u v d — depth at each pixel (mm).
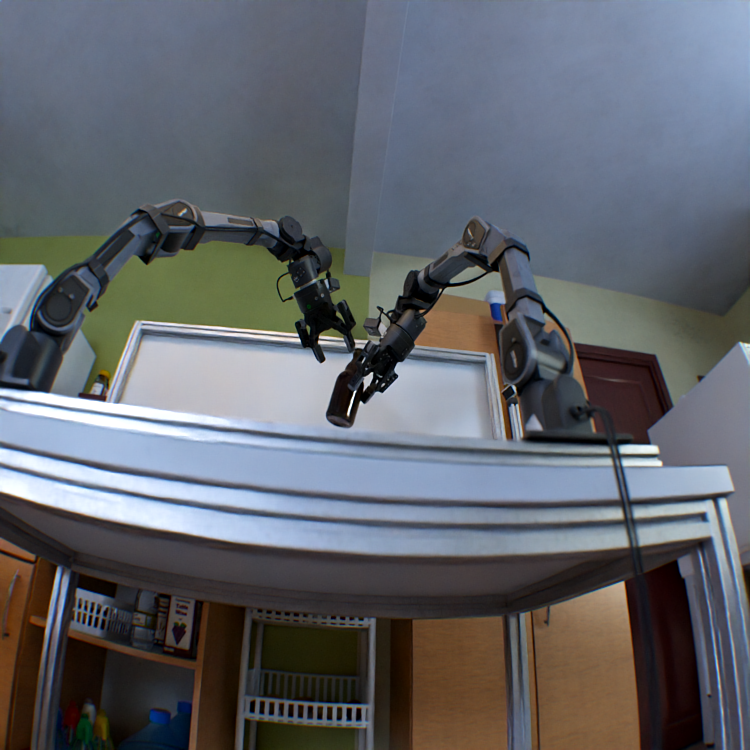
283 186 2176
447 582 732
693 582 1503
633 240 2346
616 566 546
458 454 402
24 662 772
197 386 1163
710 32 1297
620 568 534
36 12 1238
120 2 1319
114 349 1946
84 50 1455
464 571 642
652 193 2064
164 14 1405
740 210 2035
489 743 959
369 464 367
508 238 637
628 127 1781
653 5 1284
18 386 358
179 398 1135
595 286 2682
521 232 2379
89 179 2034
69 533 641
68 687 956
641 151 1873
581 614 1181
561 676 1073
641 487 385
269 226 846
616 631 1154
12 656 744
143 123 1816
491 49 1578
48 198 2092
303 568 641
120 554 736
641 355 2395
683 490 388
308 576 703
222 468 346
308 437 387
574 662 1097
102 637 898
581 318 2495
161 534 330
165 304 2136
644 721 1326
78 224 2278
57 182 2015
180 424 376
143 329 1208
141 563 792
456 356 1300
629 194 2093
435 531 362
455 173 2101
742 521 1275
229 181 2136
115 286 2159
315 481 352
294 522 351
